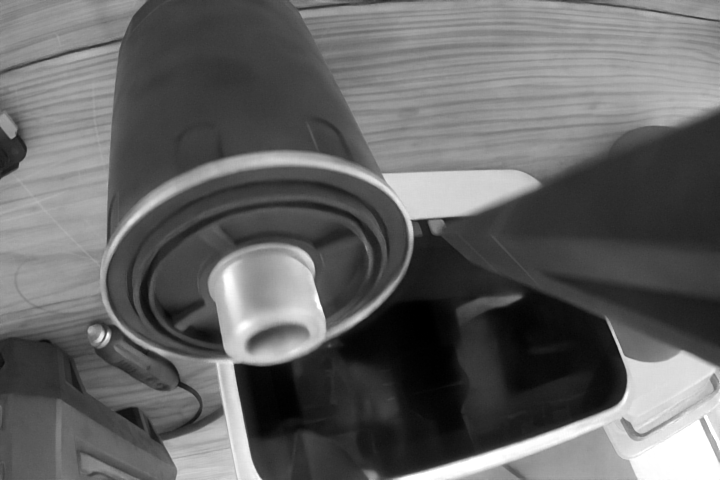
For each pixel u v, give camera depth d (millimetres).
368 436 204
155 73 130
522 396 227
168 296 129
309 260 130
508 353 238
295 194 107
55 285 284
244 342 123
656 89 290
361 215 118
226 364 211
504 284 259
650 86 286
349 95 242
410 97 252
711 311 54
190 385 420
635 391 609
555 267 65
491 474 1090
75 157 223
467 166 303
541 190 63
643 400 598
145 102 125
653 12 240
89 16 174
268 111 114
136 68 140
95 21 177
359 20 211
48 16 167
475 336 239
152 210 104
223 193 106
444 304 245
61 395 279
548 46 245
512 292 257
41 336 317
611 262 52
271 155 102
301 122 115
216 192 106
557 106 282
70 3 167
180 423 475
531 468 1029
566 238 54
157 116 118
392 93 247
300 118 116
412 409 214
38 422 261
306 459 76
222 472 624
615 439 614
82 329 323
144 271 112
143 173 110
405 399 216
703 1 235
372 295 152
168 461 400
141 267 111
